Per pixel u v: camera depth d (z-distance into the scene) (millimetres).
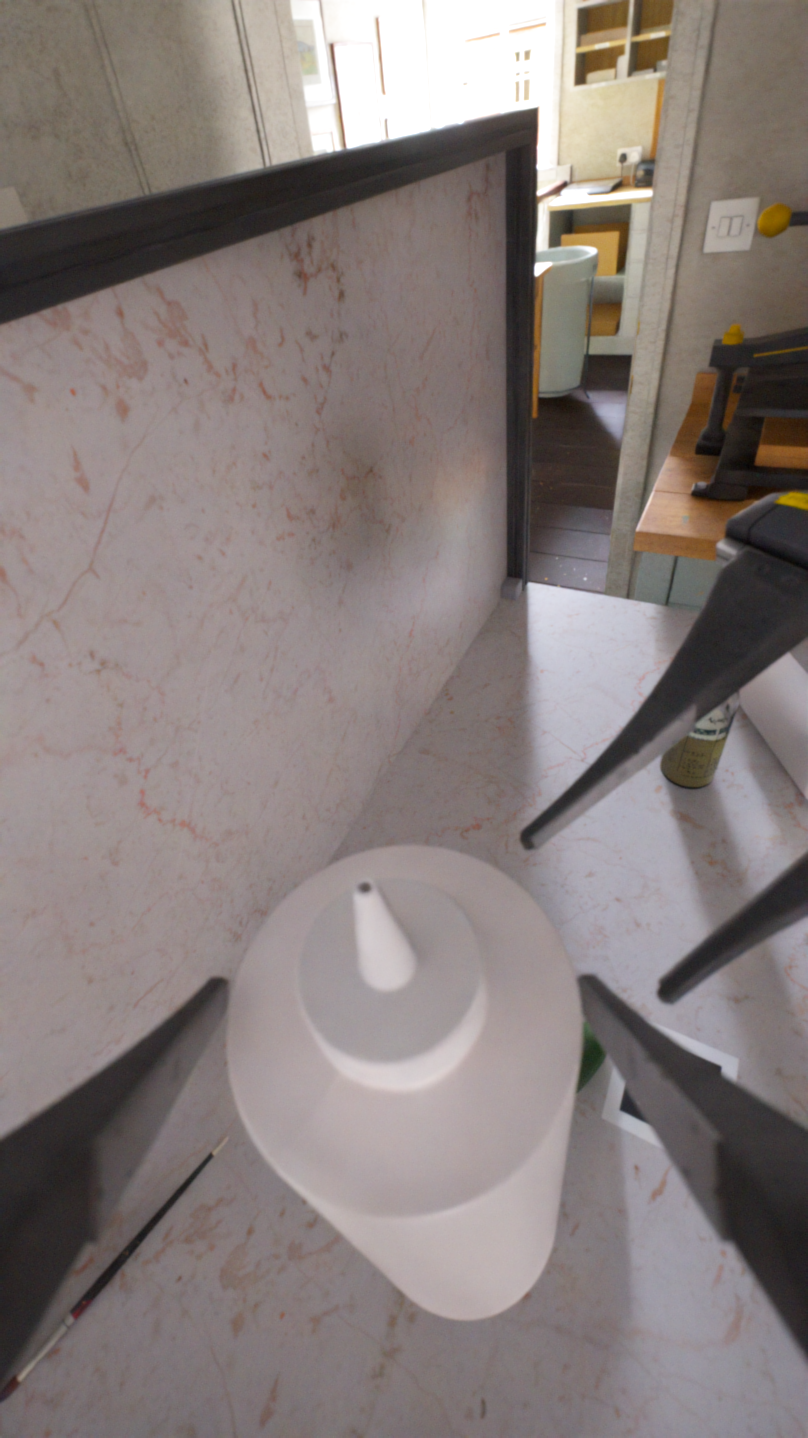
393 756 845
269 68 1370
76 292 303
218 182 360
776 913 157
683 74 1127
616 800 759
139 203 321
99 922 452
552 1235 231
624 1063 120
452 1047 127
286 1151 129
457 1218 122
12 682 352
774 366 1112
